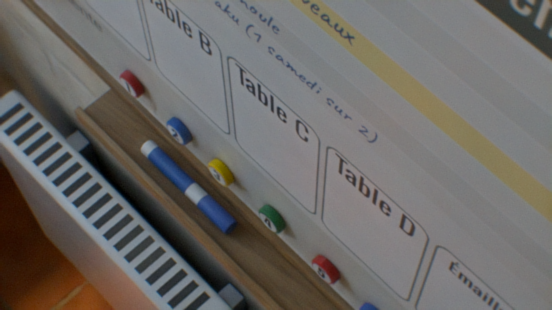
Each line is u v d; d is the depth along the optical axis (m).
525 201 0.563
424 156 0.624
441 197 0.645
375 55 0.585
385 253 0.794
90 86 1.261
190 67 0.859
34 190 1.507
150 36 0.887
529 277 0.624
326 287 0.975
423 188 0.657
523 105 0.499
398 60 0.568
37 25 1.254
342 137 0.705
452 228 0.664
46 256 2.064
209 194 1.039
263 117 0.802
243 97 0.807
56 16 1.096
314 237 0.909
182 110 0.964
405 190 0.681
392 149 0.654
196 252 1.427
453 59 0.521
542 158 0.519
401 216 0.718
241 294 1.381
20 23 1.324
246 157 0.907
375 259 0.822
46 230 1.765
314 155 0.771
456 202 0.633
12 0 1.269
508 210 0.586
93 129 1.061
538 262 0.601
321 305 0.984
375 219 0.761
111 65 1.055
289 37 0.661
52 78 1.395
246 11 0.687
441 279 0.739
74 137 1.483
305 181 0.827
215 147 0.961
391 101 0.609
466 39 0.499
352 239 0.833
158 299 1.319
